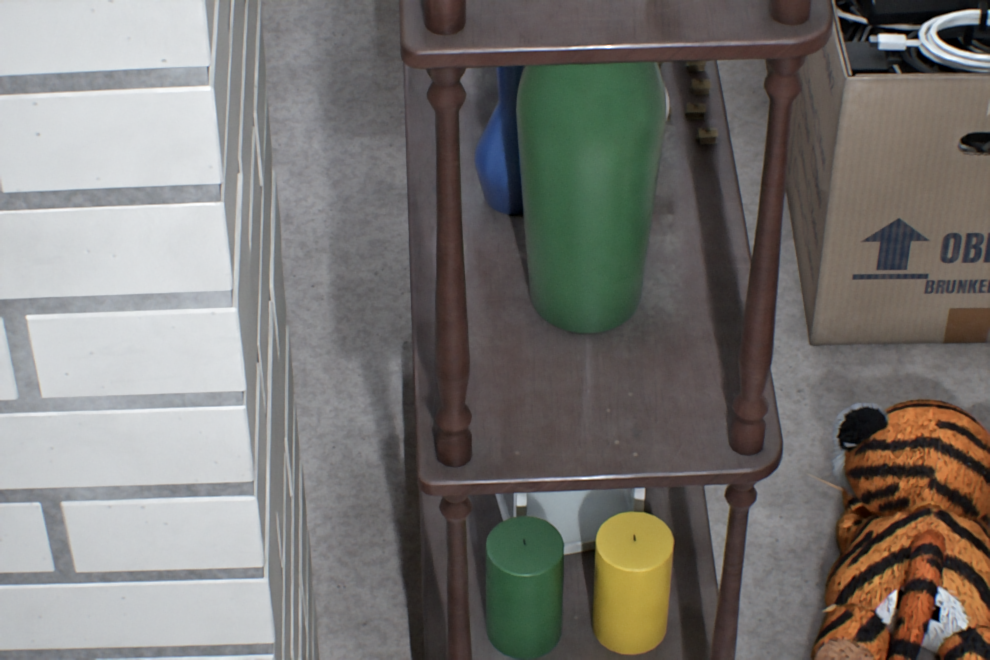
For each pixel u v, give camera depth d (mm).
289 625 1672
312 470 2496
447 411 1749
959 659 2246
